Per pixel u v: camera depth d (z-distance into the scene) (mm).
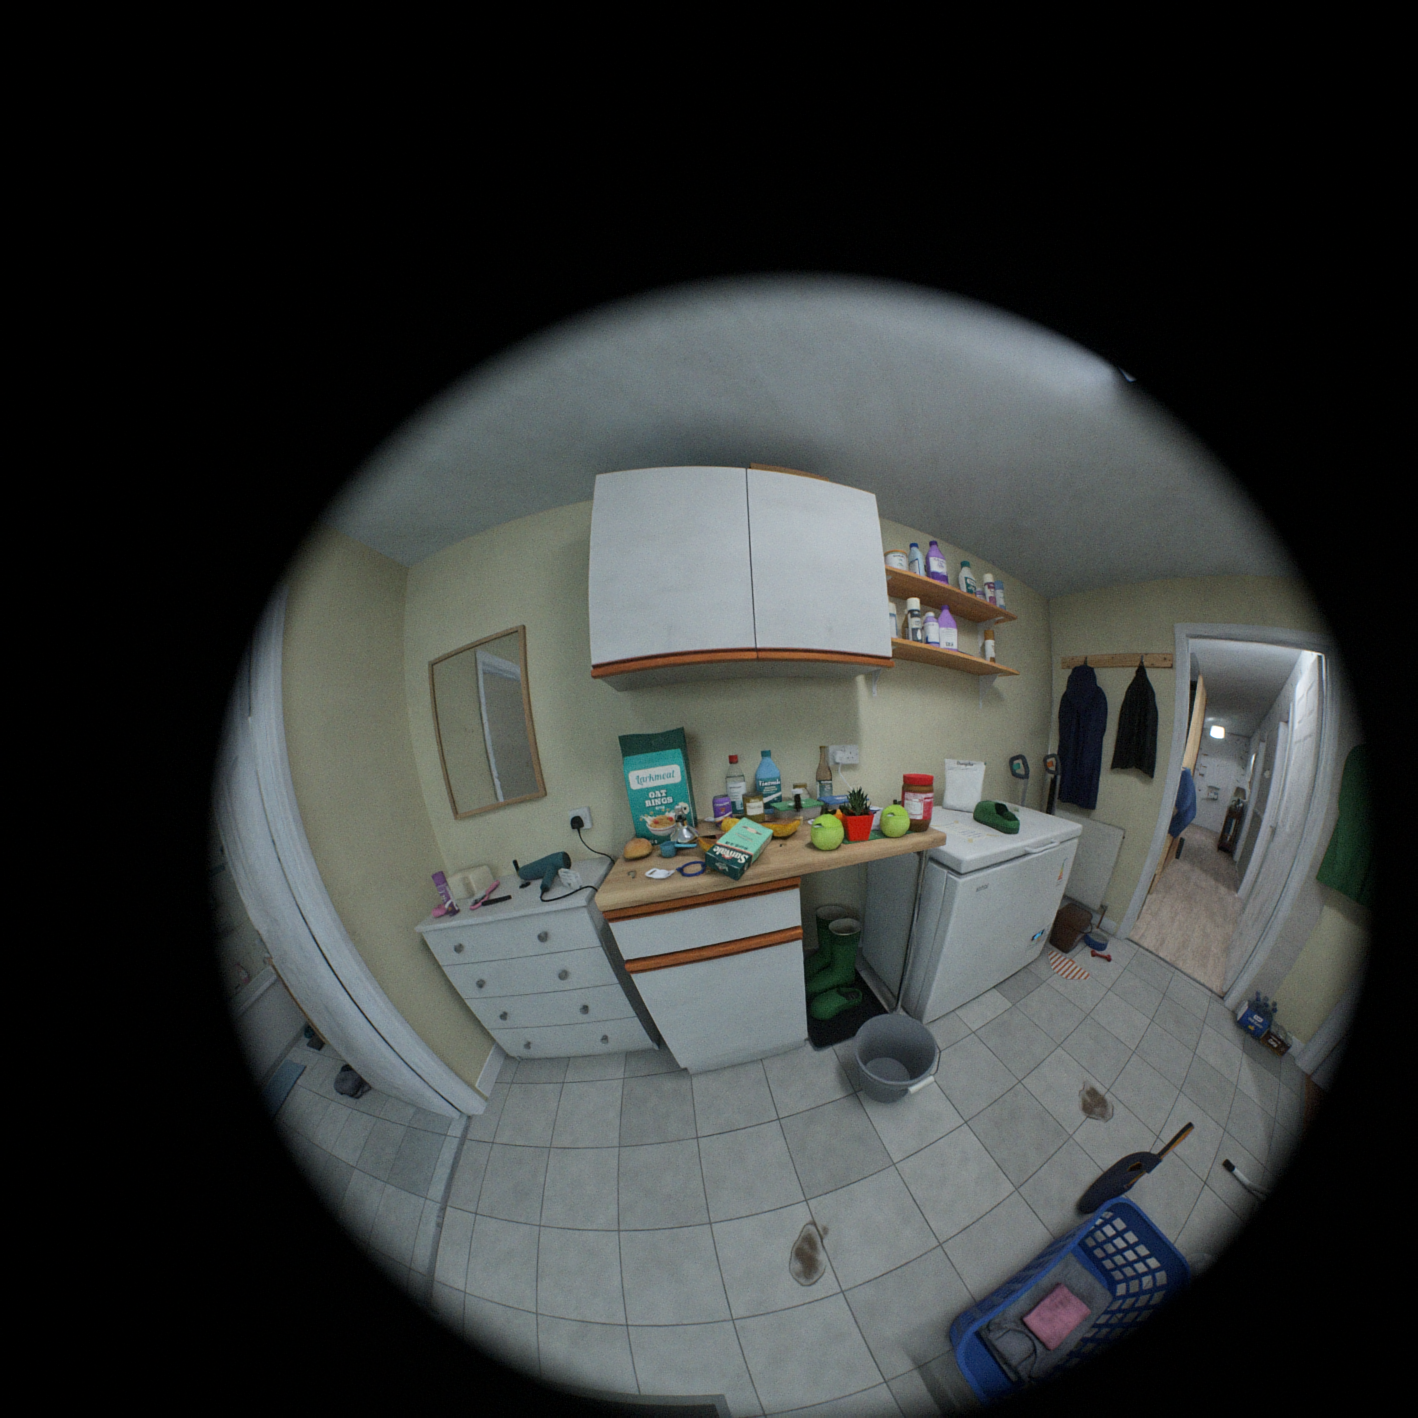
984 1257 290
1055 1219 303
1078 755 1424
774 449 488
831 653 820
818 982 1356
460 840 850
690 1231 450
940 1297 220
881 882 1305
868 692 1205
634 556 532
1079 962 1268
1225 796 2557
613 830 1088
